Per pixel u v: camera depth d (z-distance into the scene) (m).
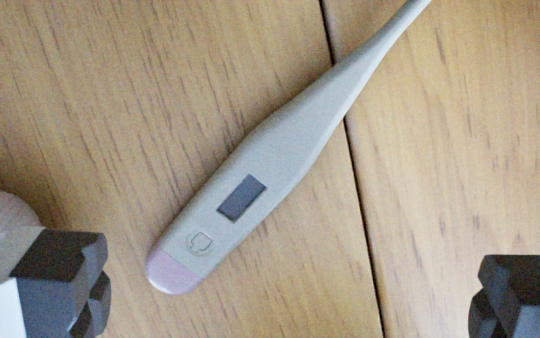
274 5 0.150
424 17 0.148
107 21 0.154
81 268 0.081
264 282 0.183
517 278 0.084
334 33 0.152
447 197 0.168
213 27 0.153
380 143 0.163
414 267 0.178
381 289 0.182
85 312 0.087
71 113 0.165
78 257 0.083
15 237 0.087
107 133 0.166
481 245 0.173
